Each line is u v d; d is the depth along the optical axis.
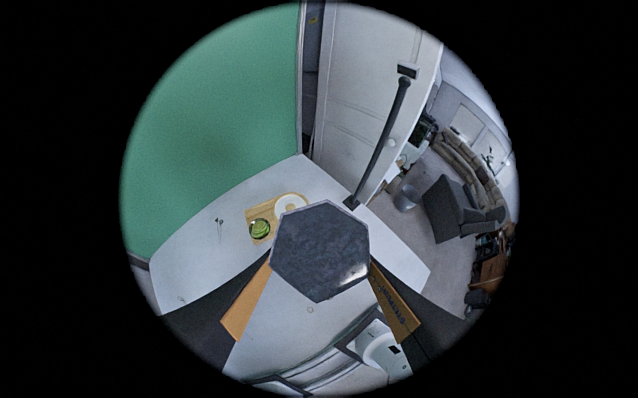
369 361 0.109
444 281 0.820
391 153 0.472
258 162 0.541
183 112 0.164
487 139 1.113
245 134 0.399
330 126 0.631
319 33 0.295
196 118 0.215
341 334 0.238
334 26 0.170
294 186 0.548
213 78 0.162
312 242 0.087
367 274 0.075
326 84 0.455
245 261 0.355
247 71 0.218
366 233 0.094
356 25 0.131
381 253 0.404
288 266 0.075
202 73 0.122
